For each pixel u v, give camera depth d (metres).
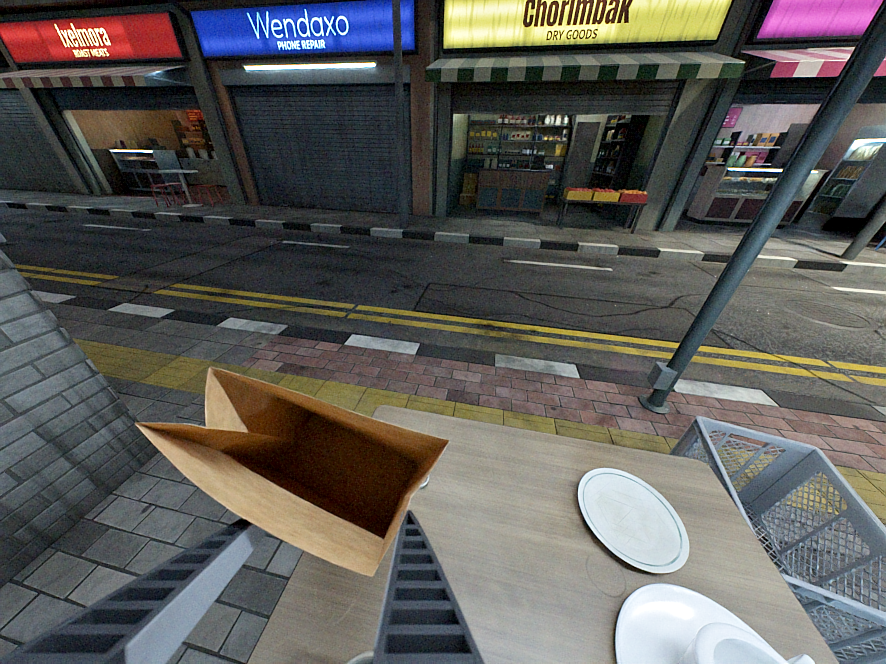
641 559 0.473
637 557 0.476
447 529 0.519
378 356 2.182
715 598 0.445
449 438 0.684
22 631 0.912
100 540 1.128
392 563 0.127
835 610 0.748
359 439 0.363
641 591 0.435
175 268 3.638
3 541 0.991
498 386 1.928
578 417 1.715
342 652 0.389
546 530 0.521
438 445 0.191
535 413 1.733
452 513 0.542
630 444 1.560
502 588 0.450
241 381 0.203
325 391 1.849
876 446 1.586
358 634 0.403
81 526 1.166
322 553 0.143
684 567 0.478
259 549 1.115
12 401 0.969
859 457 1.524
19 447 0.996
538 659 0.387
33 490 1.042
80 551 1.095
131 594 0.113
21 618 0.937
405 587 0.113
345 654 0.387
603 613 0.428
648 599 0.433
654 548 0.496
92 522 1.182
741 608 0.436
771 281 3.729
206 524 1.183
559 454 0.654
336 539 0.178
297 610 0.423
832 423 1.719
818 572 1.093
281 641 0.396
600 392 1.901
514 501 0.563
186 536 1.145
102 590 1.001
